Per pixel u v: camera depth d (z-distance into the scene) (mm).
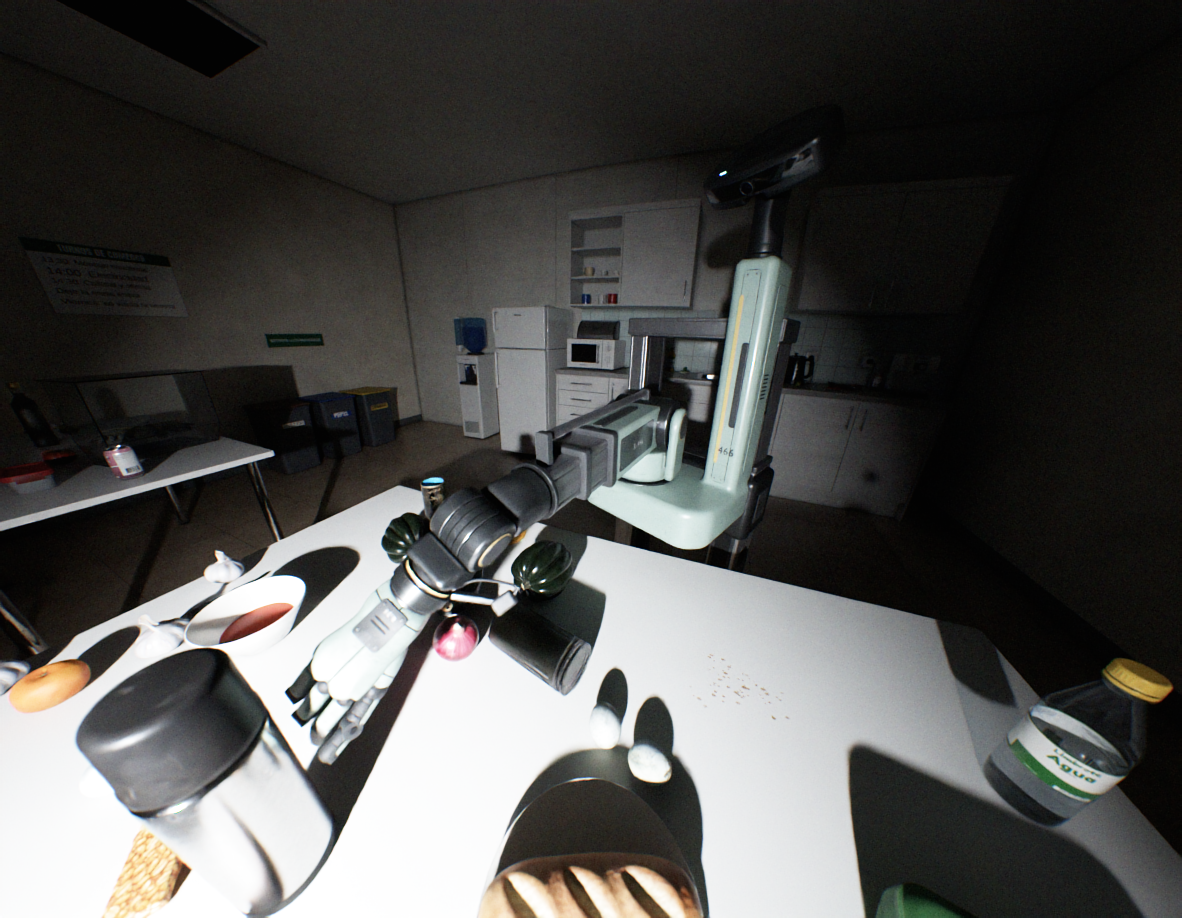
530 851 296
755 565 1828
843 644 534
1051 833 312
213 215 2344
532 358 2943
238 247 2511
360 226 3366
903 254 2002
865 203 1990
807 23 1386
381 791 341
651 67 1686
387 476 2817
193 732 190
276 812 239
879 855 301
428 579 318
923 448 2107
